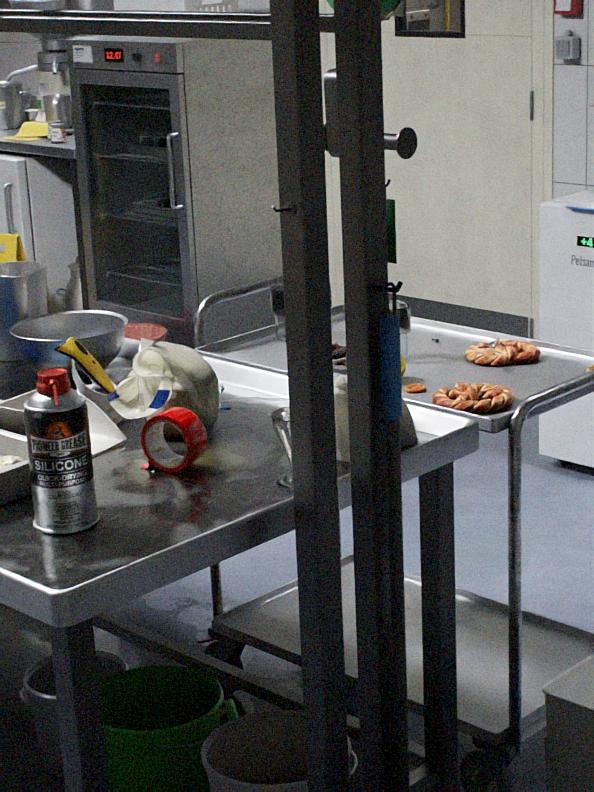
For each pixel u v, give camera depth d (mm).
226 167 5725
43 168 6350
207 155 5647
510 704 2976
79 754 2202
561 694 2732
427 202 5773
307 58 2095
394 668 2443
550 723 2691
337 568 2330
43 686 3370
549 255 4721
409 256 5900
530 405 2823
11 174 6289
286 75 2100
